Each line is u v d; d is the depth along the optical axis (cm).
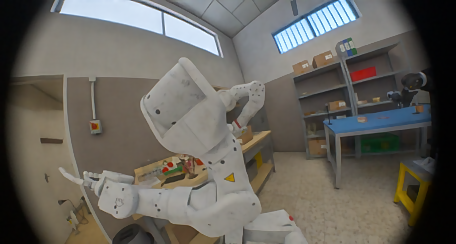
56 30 39.8
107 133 77.8
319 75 165.4
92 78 67.8
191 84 15.6
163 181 65.9
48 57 39.2
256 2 177.1
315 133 168.8
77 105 60.3
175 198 19.3
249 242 48.2
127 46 95.4
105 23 74.6
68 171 123.7
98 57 73.3
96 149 68.9
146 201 18.5
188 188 22.8
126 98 94.1
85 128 64.2
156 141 112.3
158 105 16.0
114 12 85.8
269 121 266.3
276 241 46.8
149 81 114.2
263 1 174.7
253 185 129.4
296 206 90.6
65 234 53.9
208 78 190.9
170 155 121.5
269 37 215.5
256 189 119.5
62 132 129.7
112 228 61.1
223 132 16.2
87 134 65.0
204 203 18.9
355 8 88.0
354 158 118.2
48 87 85.0
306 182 120.3
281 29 198.2
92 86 68.2
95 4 66.6
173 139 15.4
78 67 60.0
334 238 45.2
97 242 63.3
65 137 137.0
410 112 44.1
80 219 92.3
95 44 69.8
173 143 15.5
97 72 73.4
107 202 15.6
